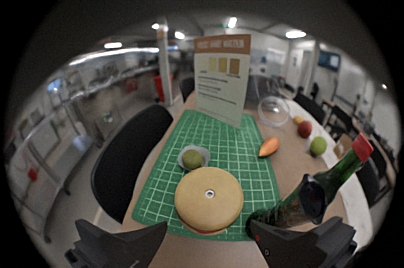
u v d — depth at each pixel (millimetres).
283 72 4184
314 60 1111
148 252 51
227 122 398
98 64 3981
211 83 360
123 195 244
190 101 579
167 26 3273
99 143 1269
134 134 347
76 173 895
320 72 1956
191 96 643
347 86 1212
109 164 228
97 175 177
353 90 1130
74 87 2895
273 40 3304
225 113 384
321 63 1724
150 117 419
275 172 237
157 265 93
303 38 2118
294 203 66
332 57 1170
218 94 364
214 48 278
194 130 371
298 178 212
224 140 331
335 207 112
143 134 391
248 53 225
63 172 641
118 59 5224
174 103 2441
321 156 254
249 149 299
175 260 106
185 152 251
